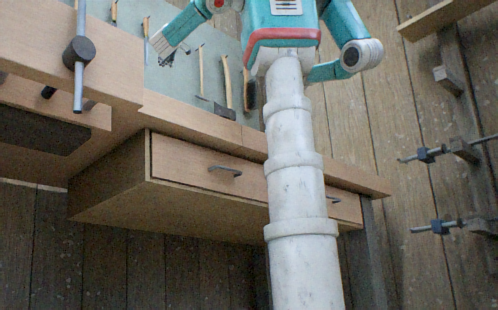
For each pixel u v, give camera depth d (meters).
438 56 1.684
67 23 0.711
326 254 0.846
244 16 1.116
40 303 1.410
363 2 2.000
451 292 1.533
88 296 1.521
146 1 2.025
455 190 1.568
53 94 0.789
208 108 2.125
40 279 1.428
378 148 1.838
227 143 1.137
